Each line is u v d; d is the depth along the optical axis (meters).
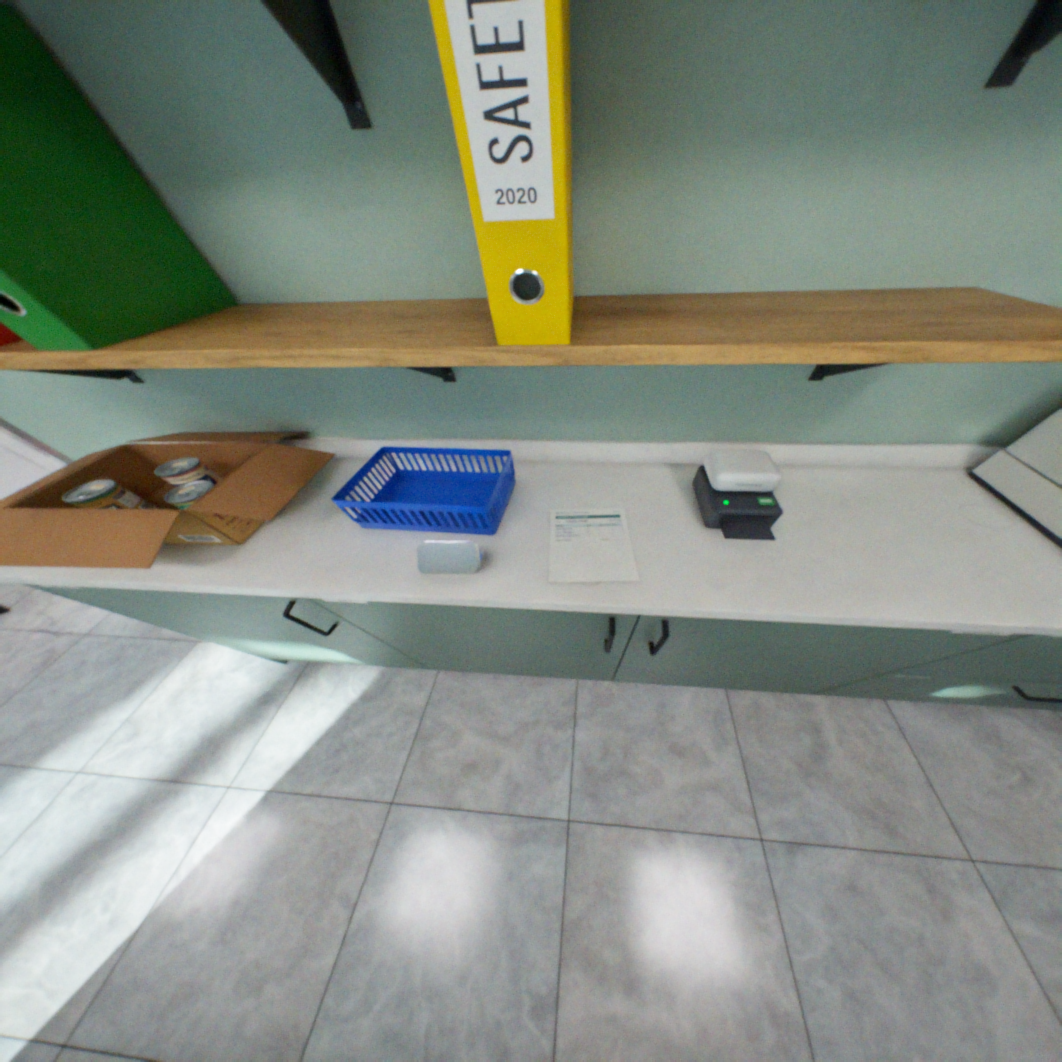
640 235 0.496
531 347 0.382
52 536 0.579
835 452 0.783
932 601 0.546
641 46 0.365
